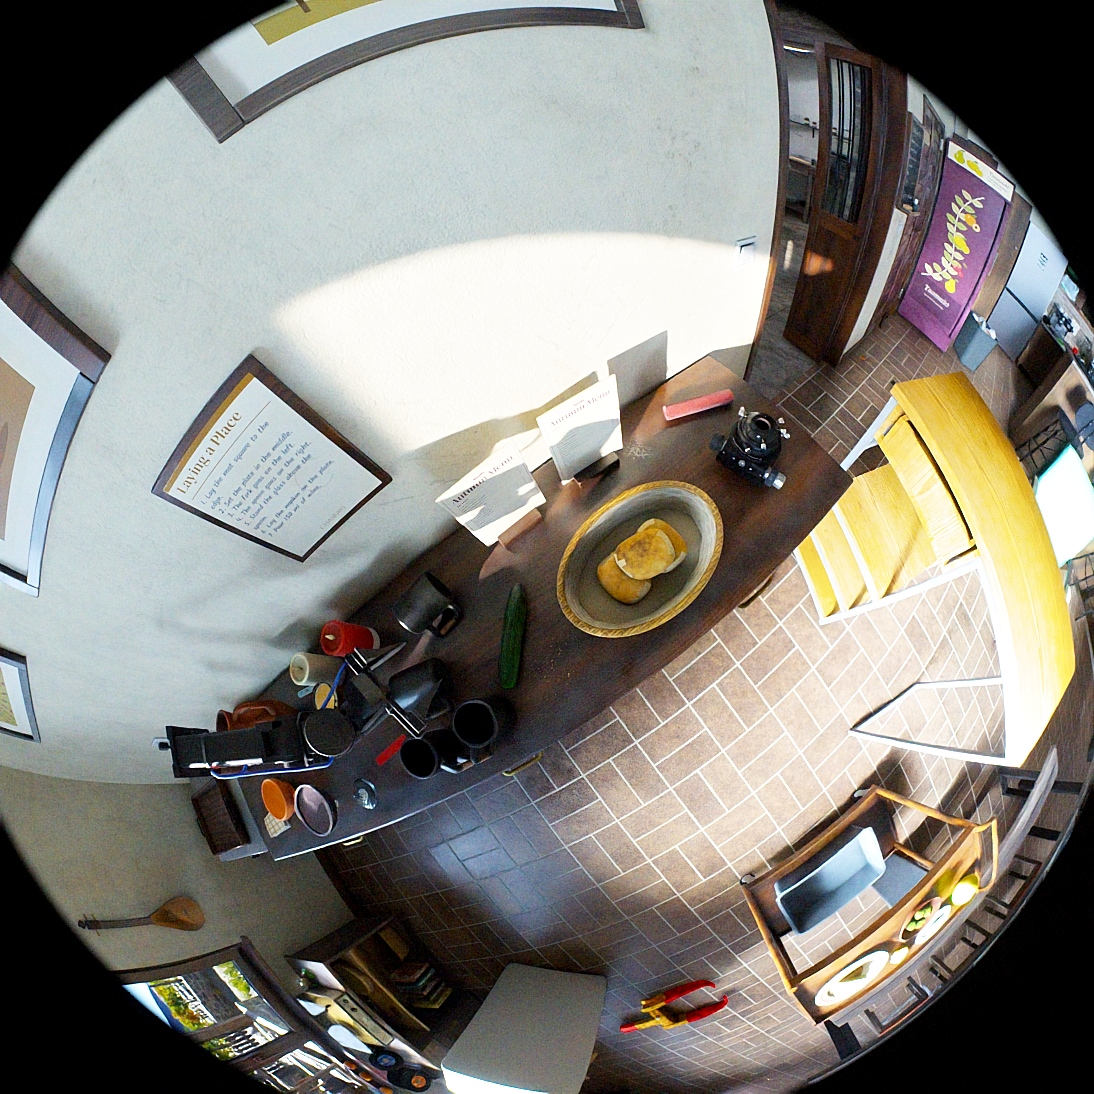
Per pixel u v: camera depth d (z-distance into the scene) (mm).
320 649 761
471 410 553
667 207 369
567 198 311
